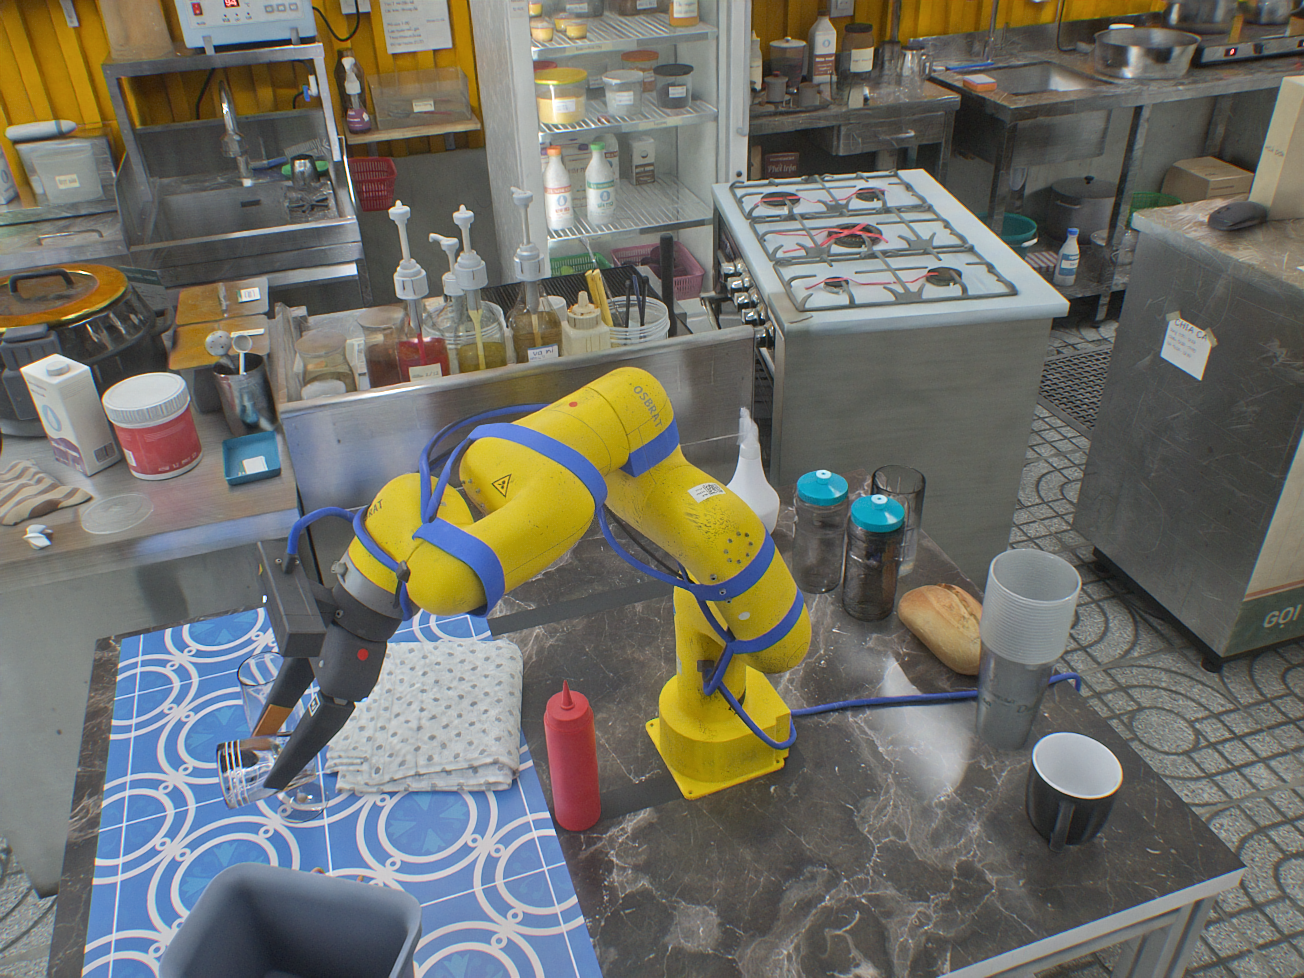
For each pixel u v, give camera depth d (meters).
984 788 1.221
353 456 1.616
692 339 1.685
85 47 3.057
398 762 1.251
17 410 1.702
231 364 1.678
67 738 1.716
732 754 1.214
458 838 1.188
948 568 1.559
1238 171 4.113
